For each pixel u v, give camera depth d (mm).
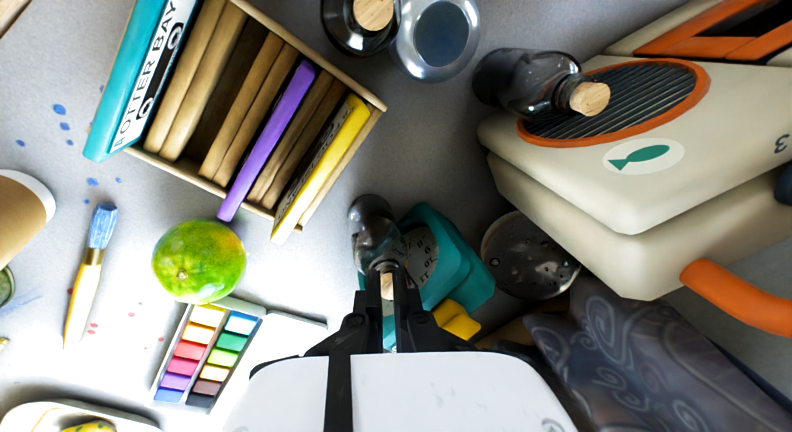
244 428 88
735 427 179
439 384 96
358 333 134
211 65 185
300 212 195
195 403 350
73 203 240
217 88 212
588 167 153
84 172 230
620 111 170
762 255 295
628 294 163
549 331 297
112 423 360
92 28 192
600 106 157
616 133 157
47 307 280
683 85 162
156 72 169
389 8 123
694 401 196
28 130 212
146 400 333
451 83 239
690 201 130
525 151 192
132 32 140
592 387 247
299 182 205
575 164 159
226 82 211
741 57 161
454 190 285
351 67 224
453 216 298
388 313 242
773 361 249
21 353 299
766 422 183
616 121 166
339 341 130
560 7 225
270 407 93
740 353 263
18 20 185
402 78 232
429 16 184
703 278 143
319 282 312
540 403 90
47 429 349
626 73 198
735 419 182
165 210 253
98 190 238
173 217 257
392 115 244
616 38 242
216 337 324
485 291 213
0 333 285
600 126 172
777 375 244
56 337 297
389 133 251
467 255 221
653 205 128
